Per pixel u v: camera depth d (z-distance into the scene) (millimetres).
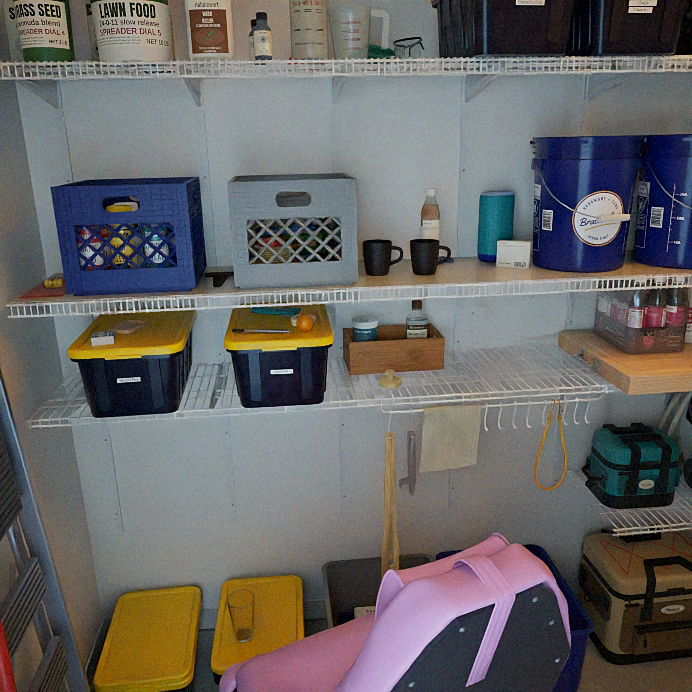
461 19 1632
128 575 2364
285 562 2420
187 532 2337
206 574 2398
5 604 1416
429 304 2179
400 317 2181
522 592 924
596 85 1962
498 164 2064
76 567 2148
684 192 1792
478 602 881
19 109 1865
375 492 2372
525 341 2257
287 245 1694
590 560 2333
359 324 2026
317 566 2440
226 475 2272
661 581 2162
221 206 2010
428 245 1807
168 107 1909
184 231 1656
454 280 1773
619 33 1573
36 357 1896
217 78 1875
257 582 2356
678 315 1937
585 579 2354
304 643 1600
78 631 2135
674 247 1847
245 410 2221
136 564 2354
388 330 2136
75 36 1828
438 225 1940
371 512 2395
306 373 1733
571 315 2247
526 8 1524
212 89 1907
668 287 1815
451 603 874
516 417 2343
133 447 2217
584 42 1624
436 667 916
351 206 1676
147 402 1718
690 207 1772
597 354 1969
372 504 2386
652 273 1807
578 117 2047
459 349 2225
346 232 1695
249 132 1954
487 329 2228
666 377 1793
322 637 1617
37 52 1497
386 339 2145
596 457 2196
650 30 1582
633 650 2206
